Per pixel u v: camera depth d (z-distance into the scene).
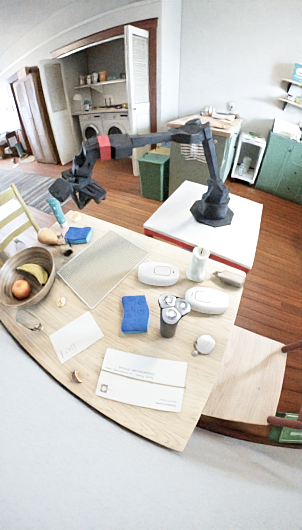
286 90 1.497
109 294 0.509
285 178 2.036
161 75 1.636
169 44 1.414
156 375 0.362
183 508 0.078
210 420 0.750
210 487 0.132
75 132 3.005
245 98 1.846
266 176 2.168
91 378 0.353
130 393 0.332
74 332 0.427
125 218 1.882
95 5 0.972
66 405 0.256
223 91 1.904
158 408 0.311
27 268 0.510
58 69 1.843
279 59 1.236
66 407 0.248
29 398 0.189
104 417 0.306
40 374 0.322
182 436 0.270
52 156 2.911
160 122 2.134
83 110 2.737
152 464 0.175
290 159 1.831
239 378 0.570
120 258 0.592
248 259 0.643
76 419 0.223
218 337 0.427
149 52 1.426
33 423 0.136
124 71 2.282
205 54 1.585
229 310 0.476
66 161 3.013
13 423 0.109
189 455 0.258
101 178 2.522
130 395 0.329
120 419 0.294
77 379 0.332
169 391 0.338
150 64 1.548
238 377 0.573
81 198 0.474
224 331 0.437
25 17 0.886
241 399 0.514
